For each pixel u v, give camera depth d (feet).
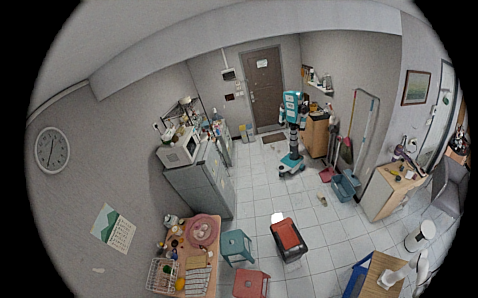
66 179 1.924
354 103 5.084
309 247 5.421
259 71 10.063
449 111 3.437
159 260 4.004
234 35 2.471
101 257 2.203
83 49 1.136
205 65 9.643
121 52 2.393
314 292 4.058
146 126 4.918
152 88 5.499
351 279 3.710
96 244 2.219
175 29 2.309
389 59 2.929
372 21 2.100
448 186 3.328
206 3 1.759
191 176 5.382
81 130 2.451
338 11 2.106
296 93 6.496
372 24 2.144
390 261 2.628
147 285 3.051
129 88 4.201
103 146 3.074
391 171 4.338
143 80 4.954
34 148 1.130
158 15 1.554
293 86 10.752
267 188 8.366
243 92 10.957
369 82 4.119
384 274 2.326
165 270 3.441
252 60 9.592
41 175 1.289
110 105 3.399
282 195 7.765
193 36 2.429
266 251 5.727
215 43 2.543
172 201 5.616
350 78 5.105
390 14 1.861
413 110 3.355
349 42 4.378
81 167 2.362
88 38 0.985
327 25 2.312
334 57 5.719
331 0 1.983
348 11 2.071
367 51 3.684
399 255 3.772
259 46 9.032
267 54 9.368
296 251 4.251
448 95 3.001
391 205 4.471
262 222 6.826
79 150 2.361
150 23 1.713
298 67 9.895
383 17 1.969
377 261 2.805
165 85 6.525
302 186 7.900
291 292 4.276
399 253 3.831
